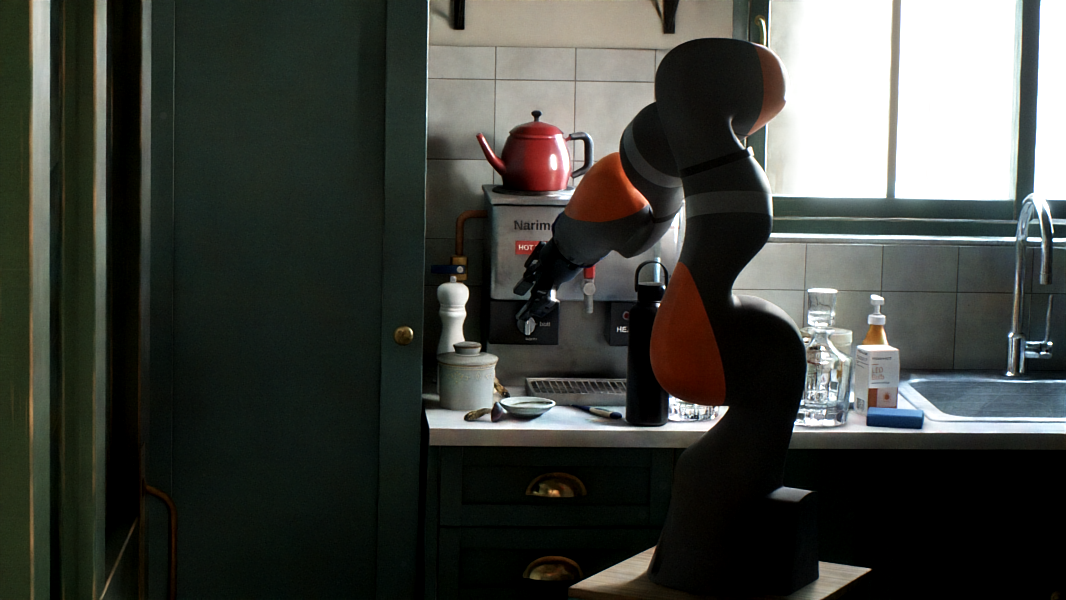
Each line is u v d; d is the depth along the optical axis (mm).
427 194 5296
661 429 4733
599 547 4803
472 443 4743
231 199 4825
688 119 4292
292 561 4919
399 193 4803
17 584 2431
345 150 4804
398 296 4831
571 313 5095
